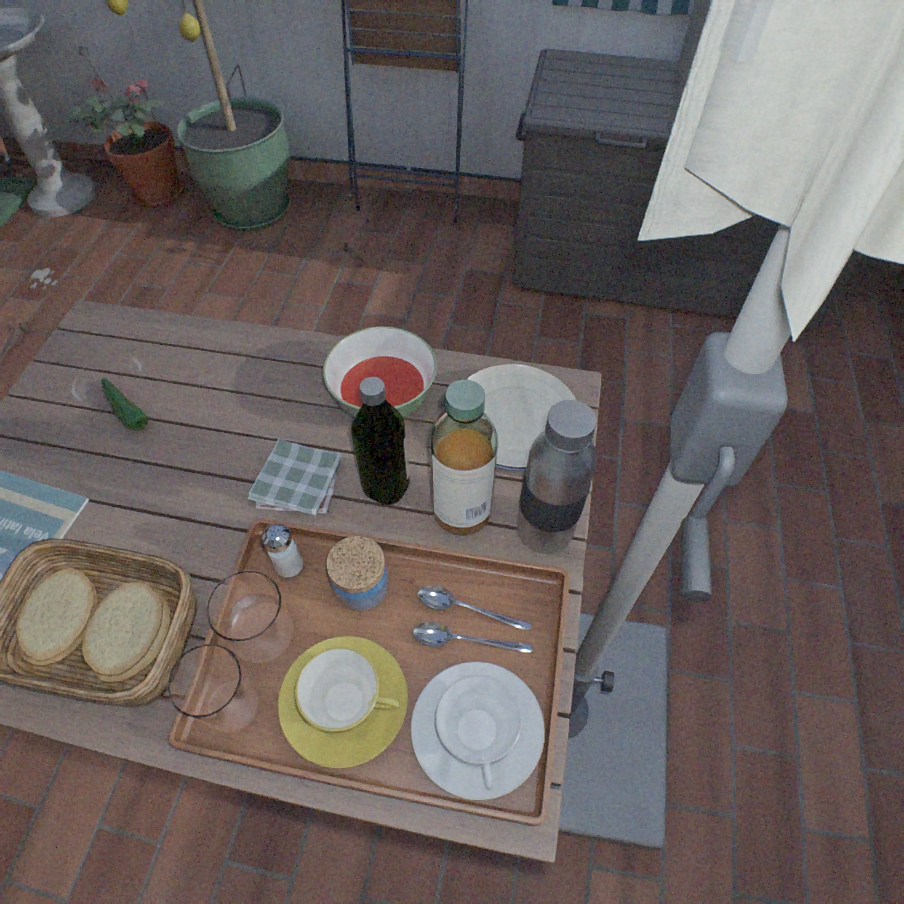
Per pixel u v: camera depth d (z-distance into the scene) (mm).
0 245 2390
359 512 865
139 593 756
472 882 1227
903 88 247
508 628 766
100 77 2416
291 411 965
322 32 2135
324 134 2441
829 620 1519
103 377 1010
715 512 1694
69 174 2498
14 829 1276
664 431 1848
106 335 1068
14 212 2512
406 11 1948
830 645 1484
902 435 1832
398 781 671
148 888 1220
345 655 697
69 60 2380
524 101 2192
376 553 752
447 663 743
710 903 1197
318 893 1217
